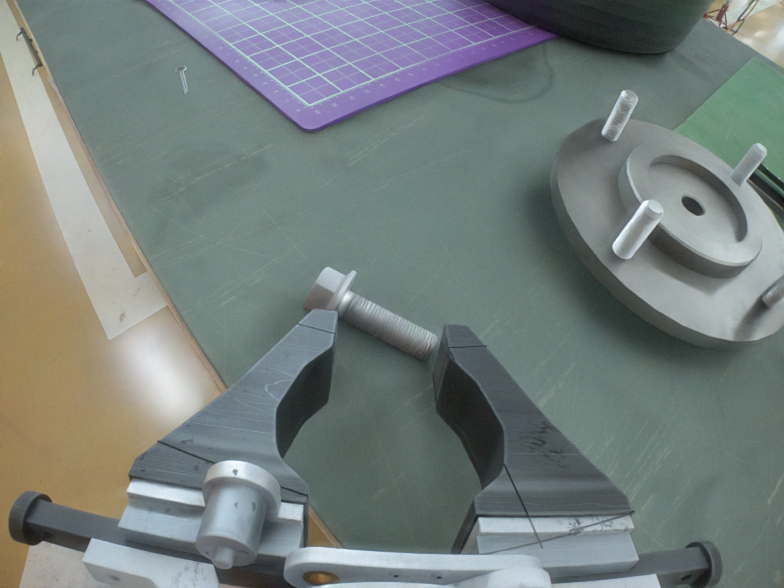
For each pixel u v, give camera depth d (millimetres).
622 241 179
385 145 253
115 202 216
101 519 89
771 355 201
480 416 136
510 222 230
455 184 241
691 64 377
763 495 160
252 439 108
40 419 888
